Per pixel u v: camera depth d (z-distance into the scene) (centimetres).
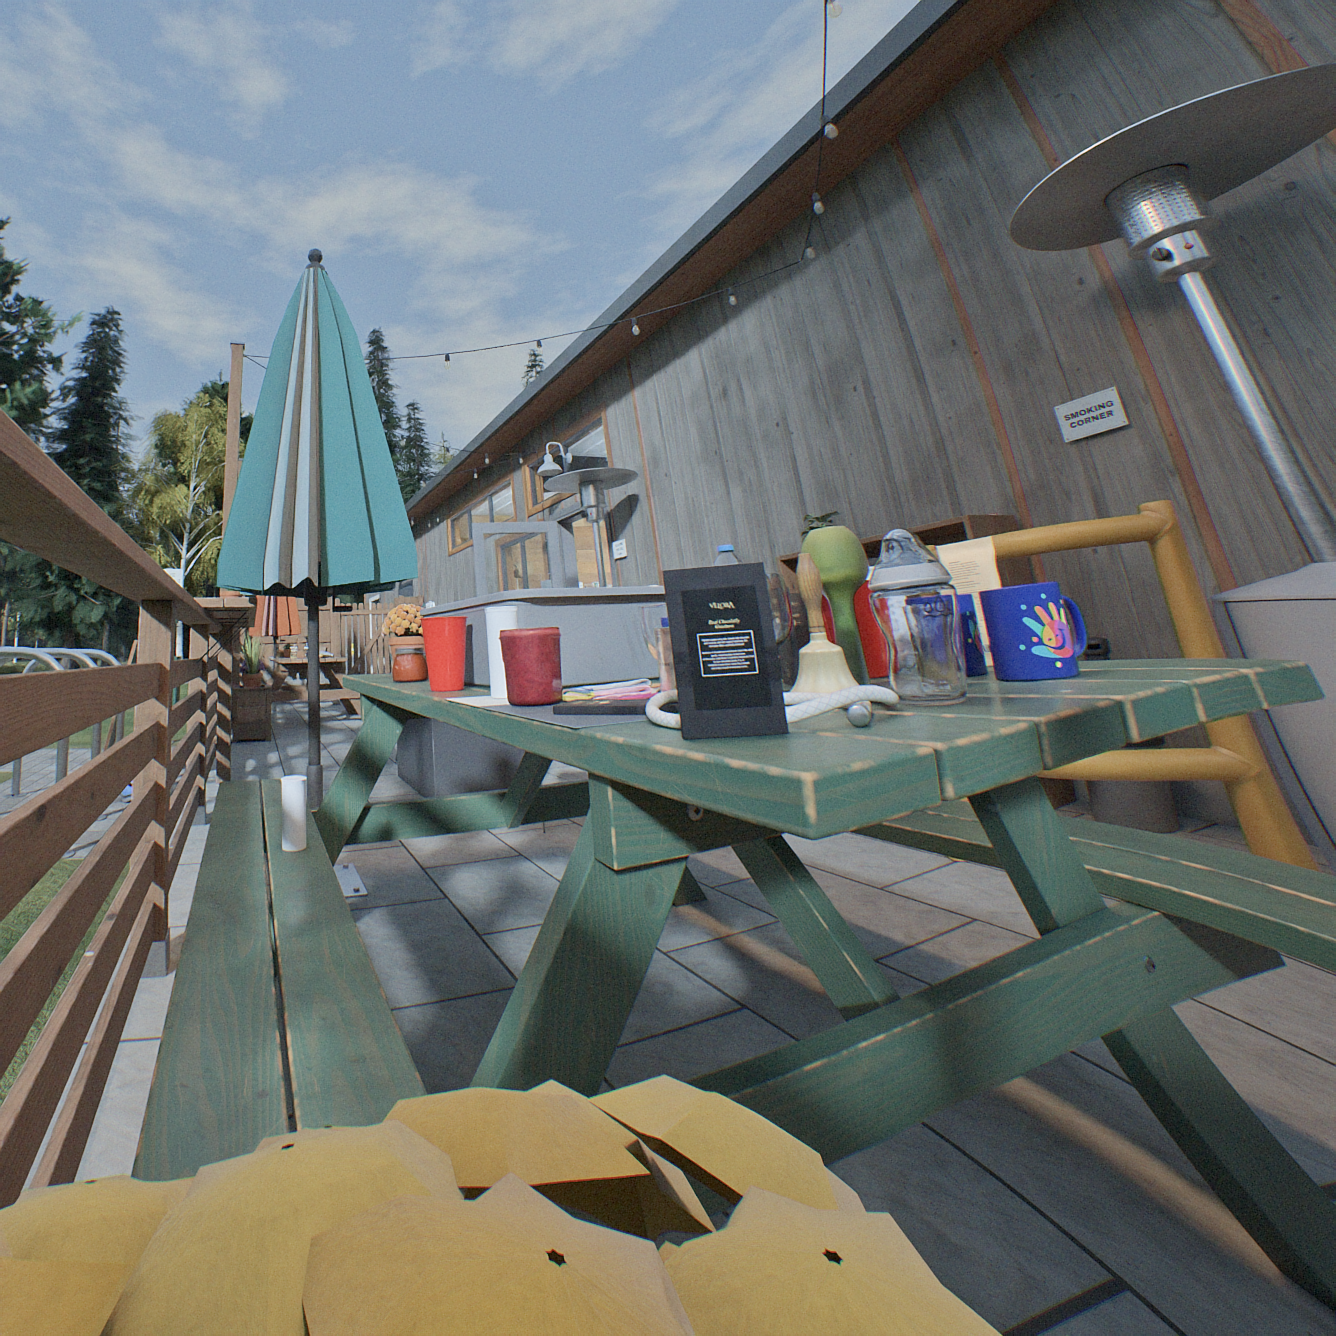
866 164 311.8
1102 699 39.3
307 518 208.3
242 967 69.9
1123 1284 59.1
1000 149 240.4
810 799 30.7
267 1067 50.6
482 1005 127.8
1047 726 36.5
